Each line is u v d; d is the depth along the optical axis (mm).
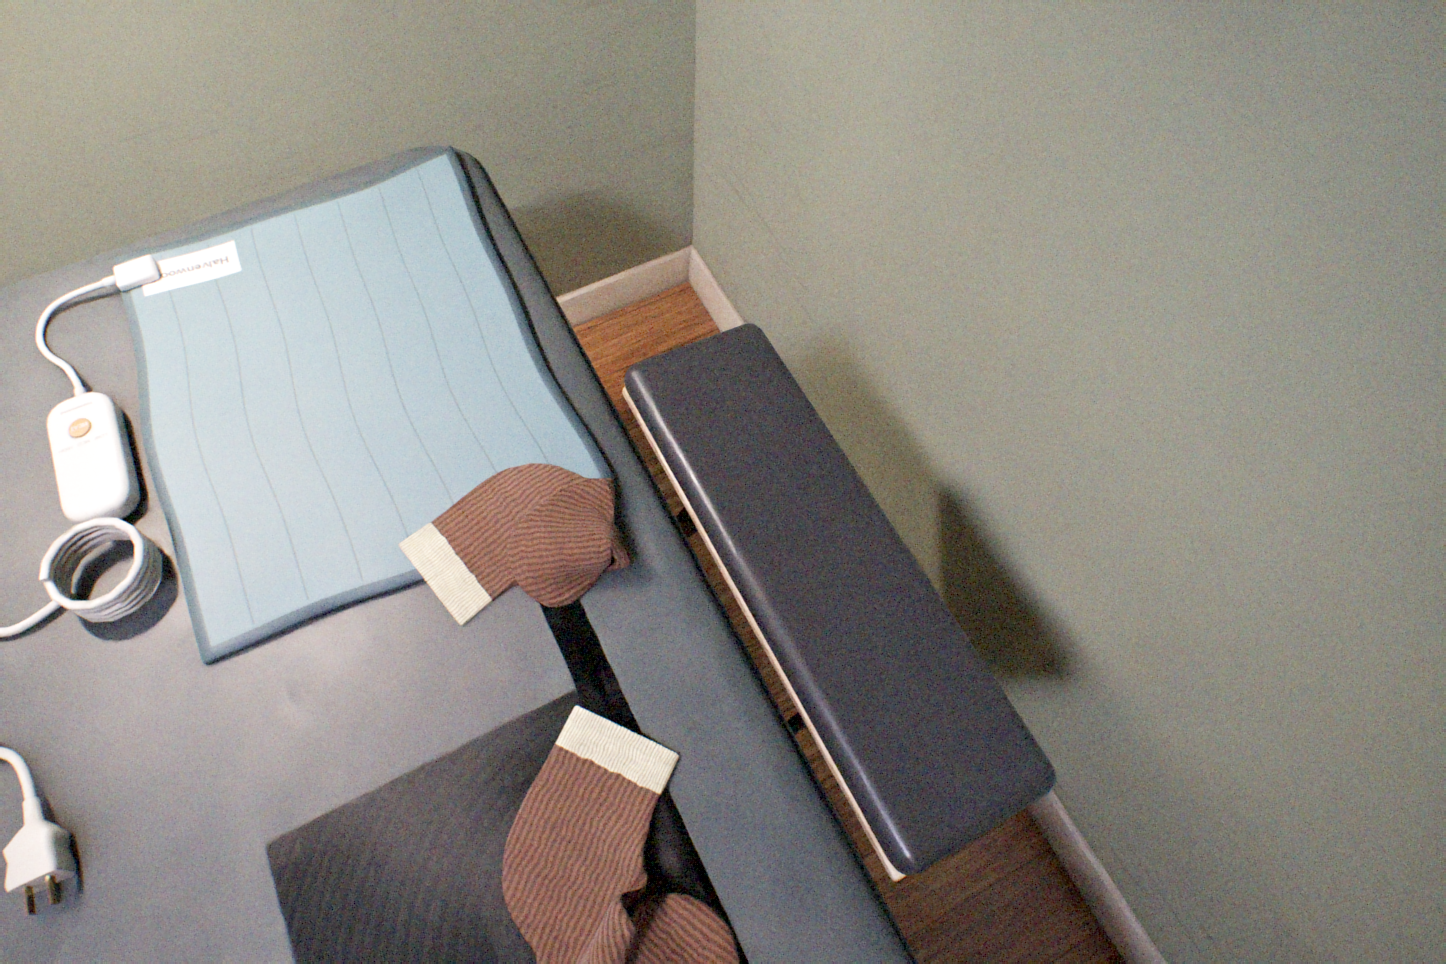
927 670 608
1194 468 659
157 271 740
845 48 854
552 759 563
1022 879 1100
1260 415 587
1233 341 583
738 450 686
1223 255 564
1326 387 535
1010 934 1071
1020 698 1063
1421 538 519
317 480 656
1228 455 625
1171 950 974
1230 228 552
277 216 777
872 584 638
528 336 717
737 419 700
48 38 810
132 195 966
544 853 534
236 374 700
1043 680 994
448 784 560
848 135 911
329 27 922
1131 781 911
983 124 719
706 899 530
